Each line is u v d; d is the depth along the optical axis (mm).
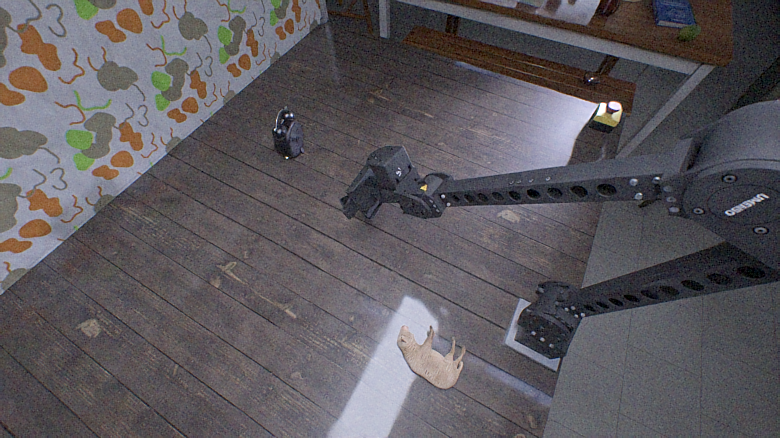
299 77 1171
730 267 290
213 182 932
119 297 762
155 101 896
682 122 2106
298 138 934
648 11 1437
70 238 844
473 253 810
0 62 614
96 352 701
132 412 643
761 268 273
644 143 2017
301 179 935
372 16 2795
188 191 917
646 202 1724
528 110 1070
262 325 726
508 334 695
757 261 271
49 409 647
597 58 2460
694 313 1485
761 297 1519
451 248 818
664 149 1990
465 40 1833
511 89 1125
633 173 288
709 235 1687
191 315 739
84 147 793
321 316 735
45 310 749
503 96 1107
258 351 698
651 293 401
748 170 207
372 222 859
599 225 1724
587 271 1593
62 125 737
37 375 679
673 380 1346
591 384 1342
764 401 1305
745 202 221
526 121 1045
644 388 1333
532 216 863
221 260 808
